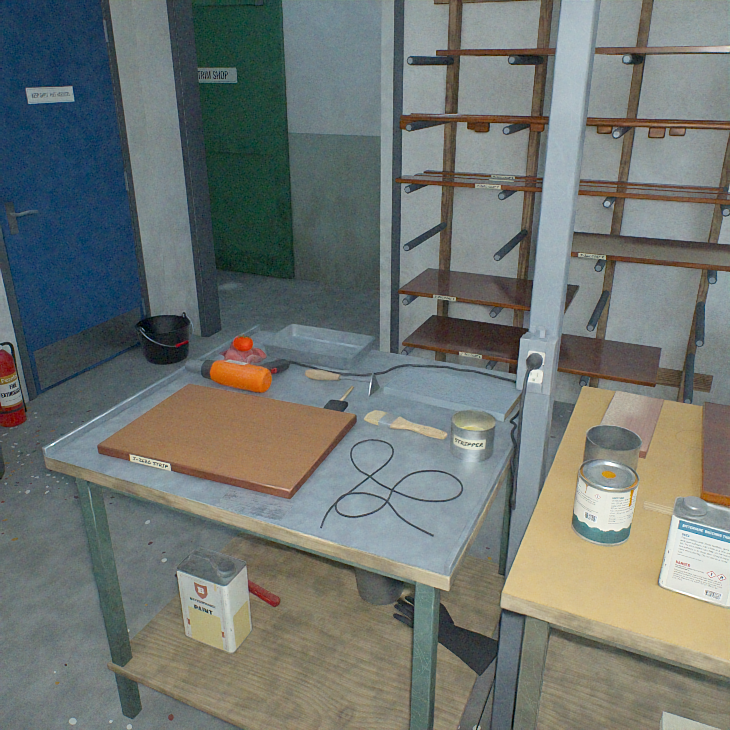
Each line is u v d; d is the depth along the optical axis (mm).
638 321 3400
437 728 1666
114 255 4152
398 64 3434
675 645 1059
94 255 4009
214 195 5878
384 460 1552
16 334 3604
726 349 3274
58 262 3783
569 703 1730
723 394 3355
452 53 2788
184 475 1498
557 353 1437
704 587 1131
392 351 4054
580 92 1215
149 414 1709
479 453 1537
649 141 3093
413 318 3923
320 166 5421
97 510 1653
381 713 1705
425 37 3339
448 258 3658
